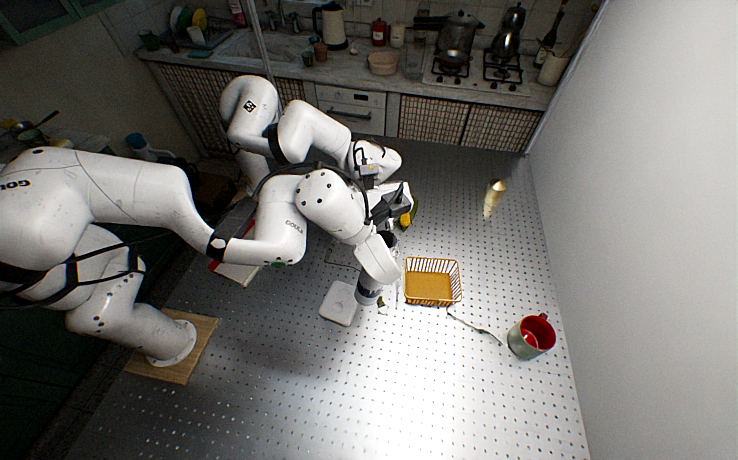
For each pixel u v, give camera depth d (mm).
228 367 784
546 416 725
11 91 1364
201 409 726
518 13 1601
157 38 1829
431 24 1729
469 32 1693
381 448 683
